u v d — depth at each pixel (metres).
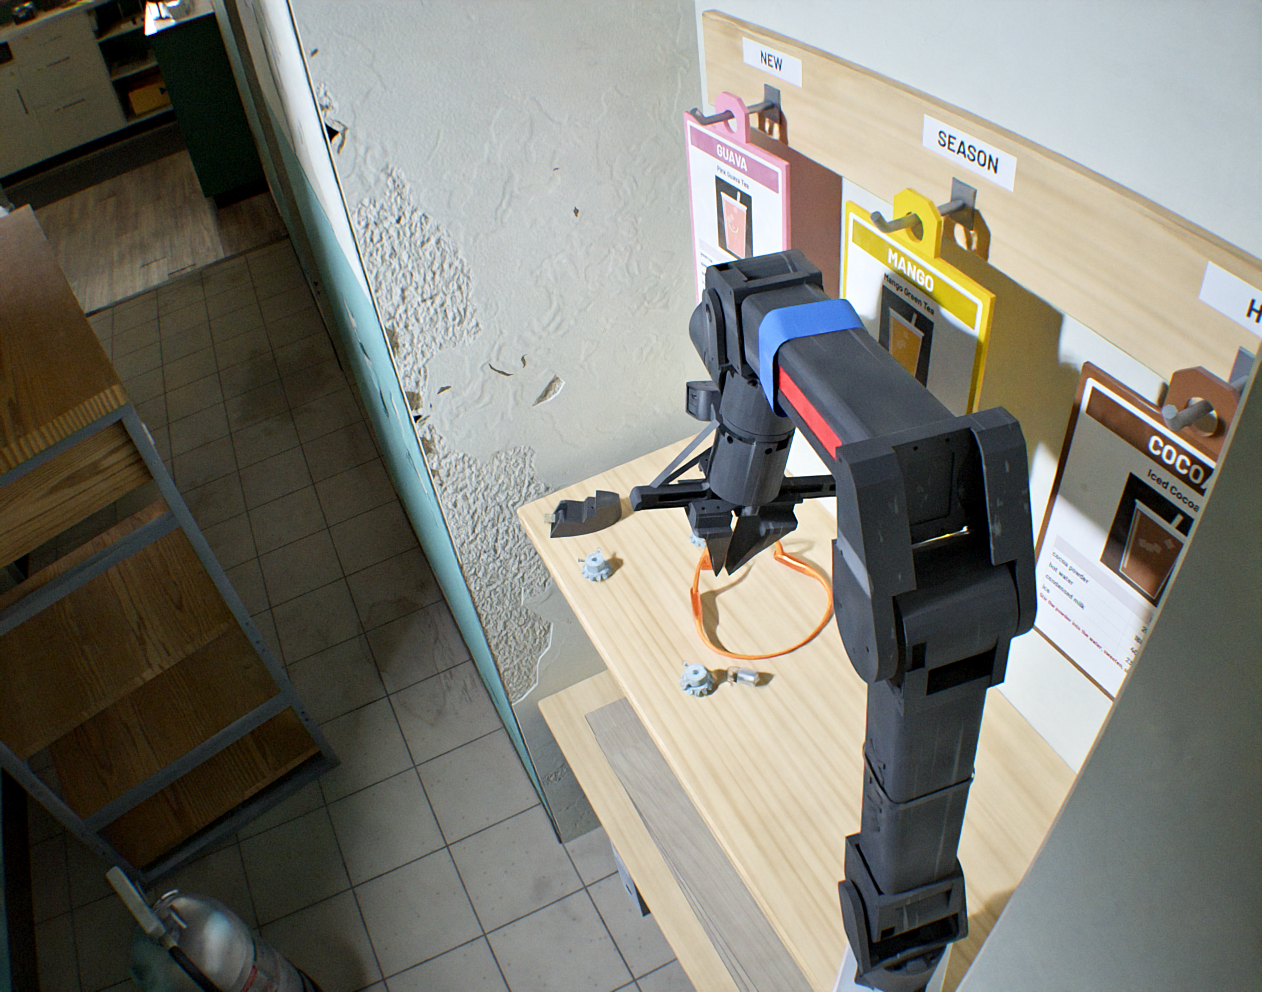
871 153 0.678
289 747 1.793
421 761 1.823
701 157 0.832
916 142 0.625
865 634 0.422
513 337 0.982
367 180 0.805
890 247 0.635
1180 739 0.095
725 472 0.680
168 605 1.545
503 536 1.145
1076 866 0.124
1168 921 0.107
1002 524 0.406
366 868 1.654
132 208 4.262
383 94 0.764
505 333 0.975
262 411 2.775
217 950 1.155
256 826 1.731
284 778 1.812
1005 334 0.647
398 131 0.791
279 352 3.019
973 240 0.615
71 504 1.216
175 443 2.708
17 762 1.311
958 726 0.462
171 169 4.603
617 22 0.821
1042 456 0.660
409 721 1.898
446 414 1.000
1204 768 0.093
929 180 0.631
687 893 1.121
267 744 1.801
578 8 0.796
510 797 1.749
